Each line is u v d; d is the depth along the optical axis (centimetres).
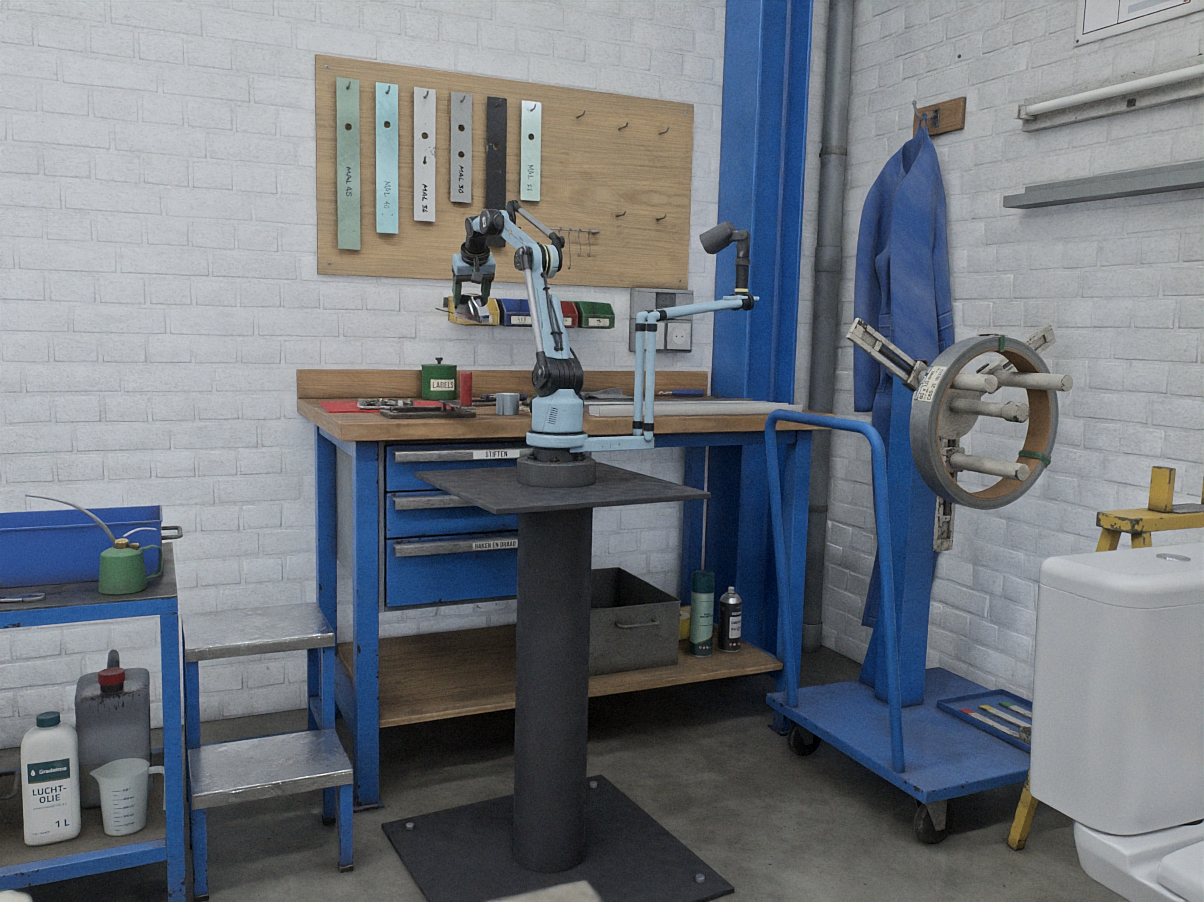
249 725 273.4
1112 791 138.2
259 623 221.3
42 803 180.2
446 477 200.9
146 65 250.0
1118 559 144.5
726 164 316.0
